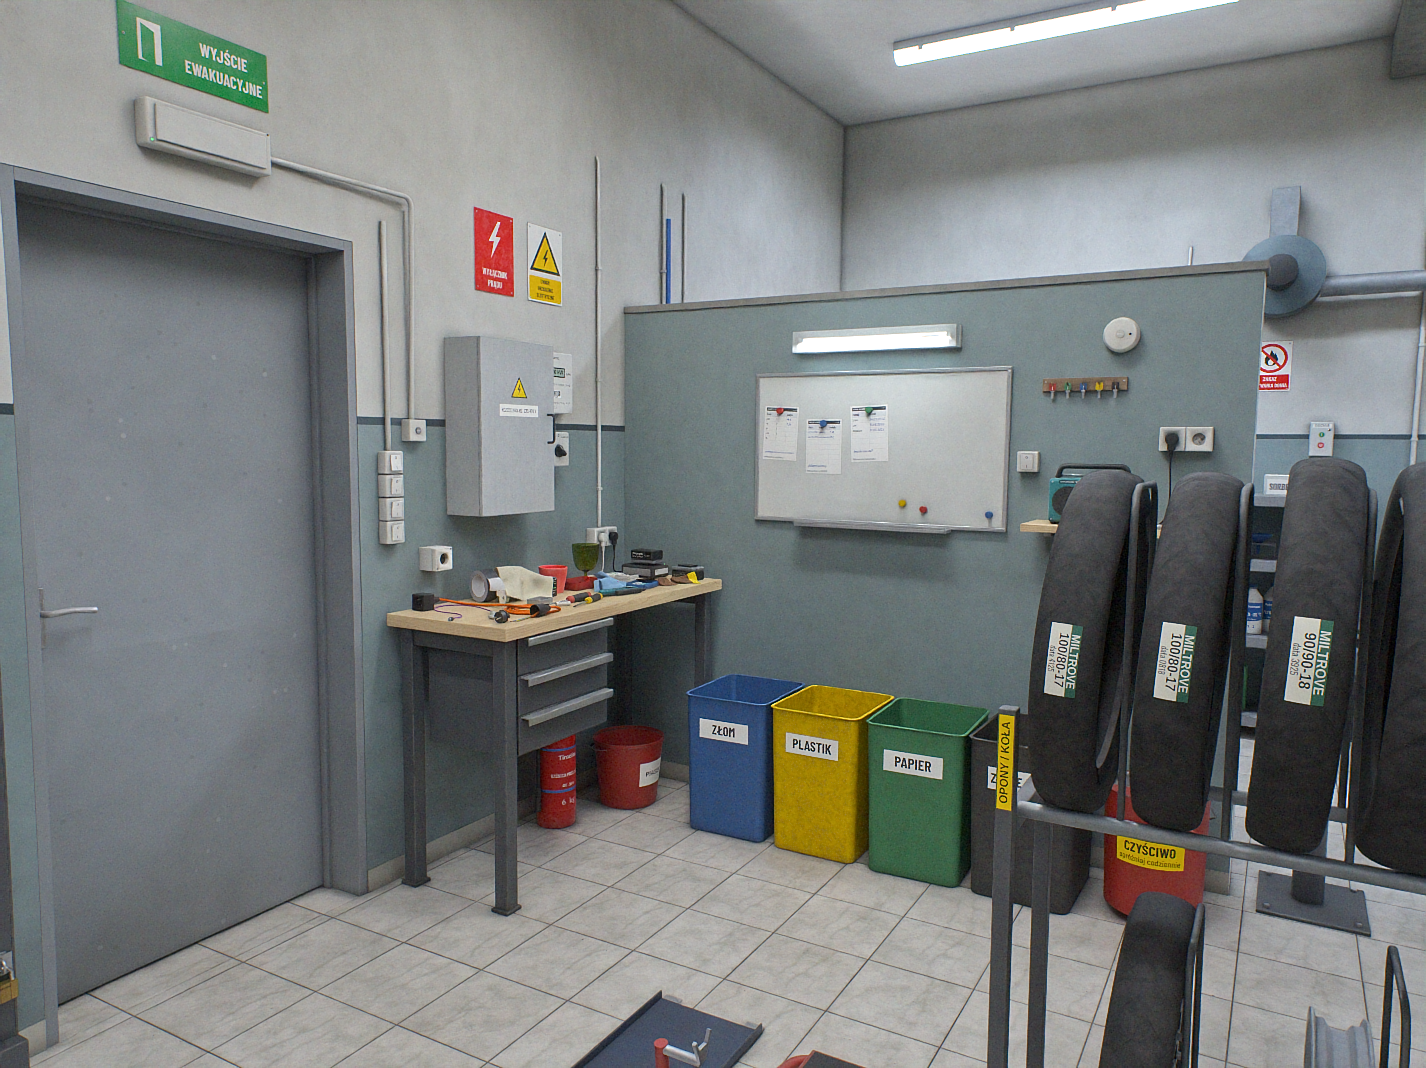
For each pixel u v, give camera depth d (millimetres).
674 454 4210
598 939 2946
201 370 2816
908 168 6003
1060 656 1491
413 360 3244
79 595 2567
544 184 3788
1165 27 4704
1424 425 4856
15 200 2396
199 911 2904
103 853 2658
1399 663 1293
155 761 2764
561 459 3841
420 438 3268
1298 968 2835
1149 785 1494
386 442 3181
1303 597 1343
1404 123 4809
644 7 4287
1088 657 1479
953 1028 2517
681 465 4197
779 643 4032
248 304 2929
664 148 4476
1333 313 5002
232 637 2943
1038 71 5254
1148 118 5345
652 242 4434
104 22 2397
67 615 2545
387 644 3244
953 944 2936
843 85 5473
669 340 4180
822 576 3915
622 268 4249
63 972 2590
